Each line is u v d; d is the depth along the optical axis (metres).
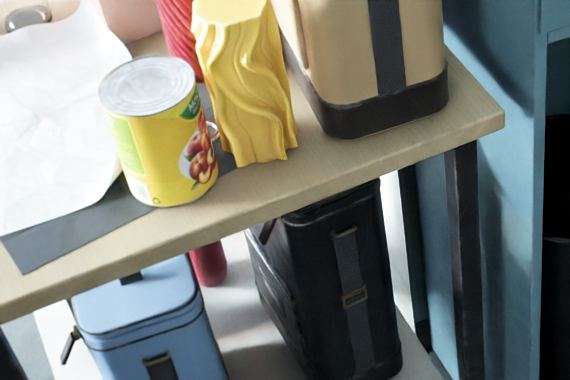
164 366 1.096
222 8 0.851
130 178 0.900
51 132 0.982
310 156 0.950
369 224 1.218
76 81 1.034
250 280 1.557
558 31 0.990
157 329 1.061
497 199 1.218
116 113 0.841
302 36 0.914
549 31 0.985
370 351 1.360
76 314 1.053
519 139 1.098
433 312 1.645
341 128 0.946
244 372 1.442
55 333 1.500
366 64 0.909
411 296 1.634
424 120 0.979
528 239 1.177
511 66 1.050
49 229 0.896
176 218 0.902
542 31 0.972
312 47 0.899
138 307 1.055
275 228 1.222
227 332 1.491
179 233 0.889
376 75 0.919
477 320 1.204
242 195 0.918
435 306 1.622
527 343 1.305
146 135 0.853
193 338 1.090
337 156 0.949
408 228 1.534
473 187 1.061
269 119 0.914
